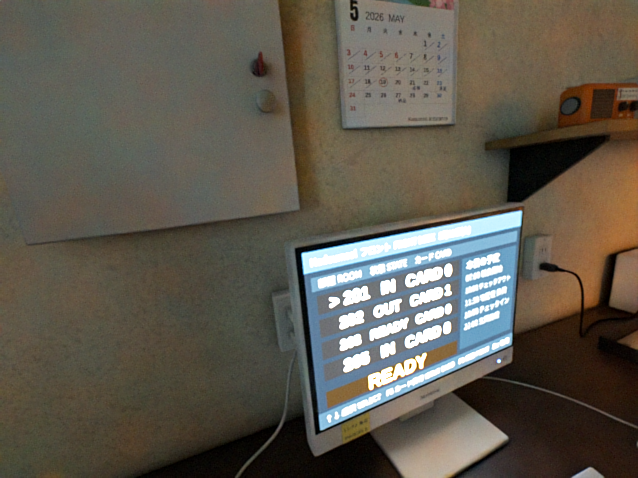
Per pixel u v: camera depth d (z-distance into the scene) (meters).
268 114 0.397
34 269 0.408
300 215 0.529
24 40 0.300
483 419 0.539
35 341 0.424
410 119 0.565
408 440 0.511
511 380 0.644
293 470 0.489
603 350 0.708
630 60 0.767
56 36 0.308
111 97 0.334
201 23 0.351
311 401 0.417
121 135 0.344
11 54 0.299
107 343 0.458
